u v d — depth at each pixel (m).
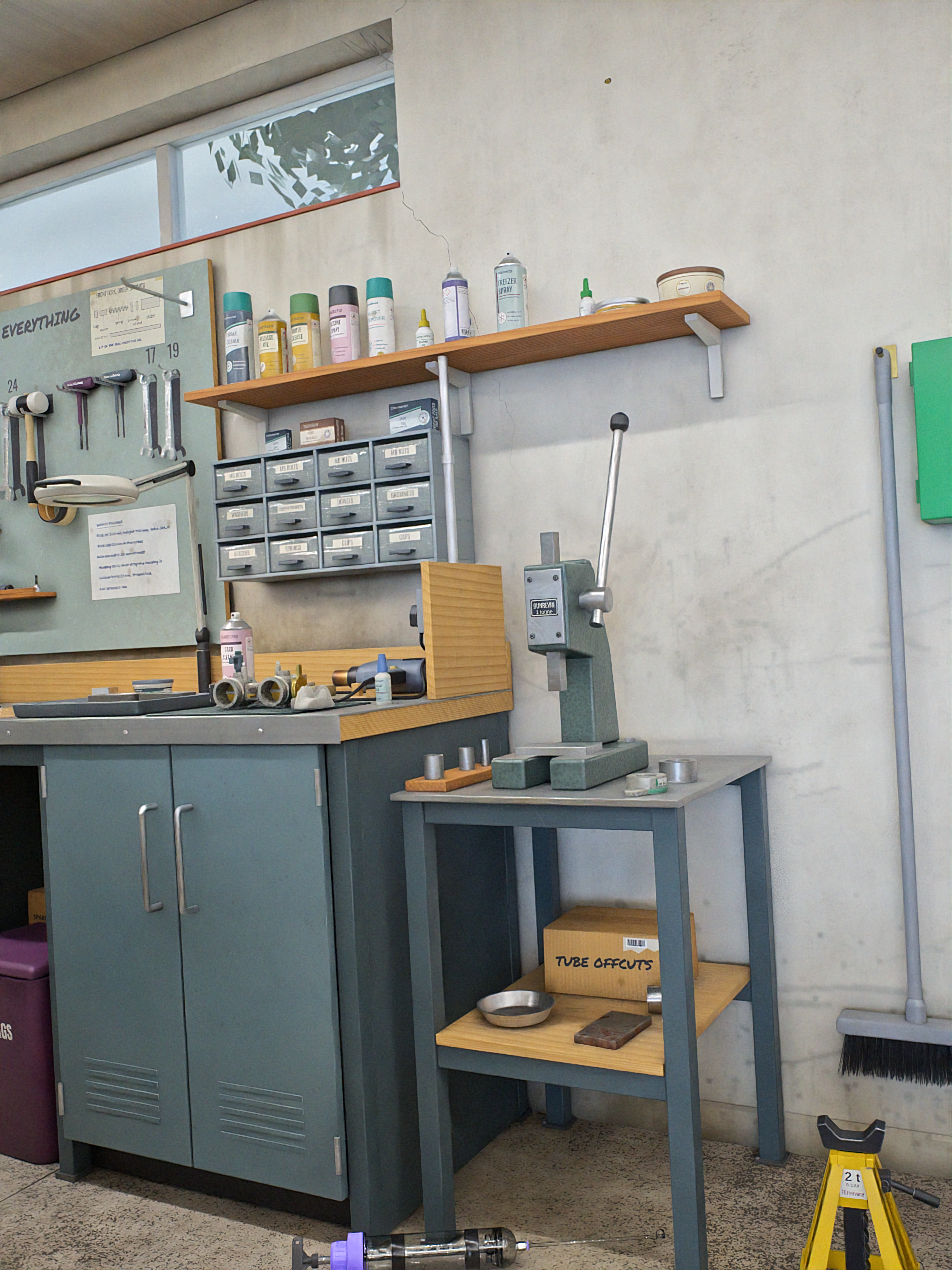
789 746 2.169
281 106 2.845
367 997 1.916
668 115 2.251
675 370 2.257
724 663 2.225
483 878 2.297
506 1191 2.089
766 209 2.166
